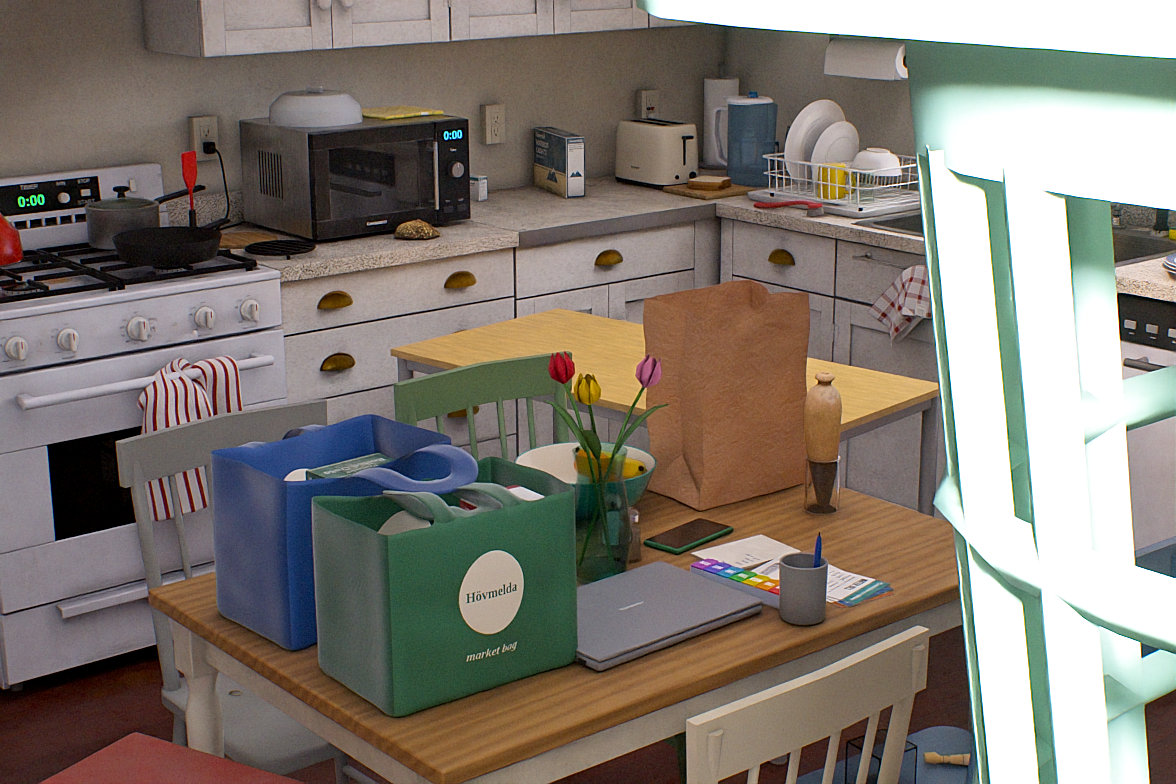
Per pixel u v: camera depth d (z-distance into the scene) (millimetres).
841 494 3278
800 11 180
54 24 4610
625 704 2438
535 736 2346
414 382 3483
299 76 5085
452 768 2264
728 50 6076
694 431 3173
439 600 2391
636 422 2844
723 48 6081
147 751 2596
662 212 5218
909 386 4101
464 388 3569
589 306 5143
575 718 2395
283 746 2986
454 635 2414
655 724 2553
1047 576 204
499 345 4489
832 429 3129
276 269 4449
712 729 2061
